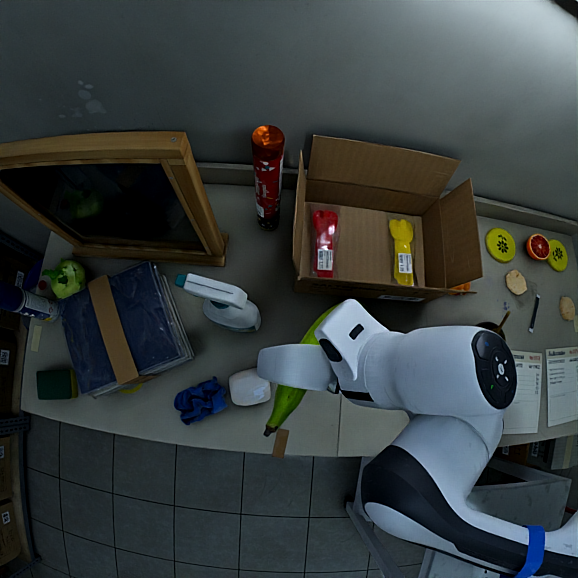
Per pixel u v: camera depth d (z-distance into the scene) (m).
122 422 0.613
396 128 0.558
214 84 0.479
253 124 0.579
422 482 0.236
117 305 0.558
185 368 0.654
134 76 0.449
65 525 1.222
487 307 0.744
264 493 1.390
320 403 0.661
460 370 0.243
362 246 0.748
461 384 0.241
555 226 0.789
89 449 1.354
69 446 1.343
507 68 0.377
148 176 0.433
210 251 0.670
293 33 0.381
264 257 0.726
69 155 0.337
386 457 0.273
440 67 0.407
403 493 0.234
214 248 0.650
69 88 0.451
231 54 0.419
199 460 1.403
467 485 0.247
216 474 1.393
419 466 0.249
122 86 0.468
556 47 0.307
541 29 0.289
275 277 0.717
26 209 0.479
